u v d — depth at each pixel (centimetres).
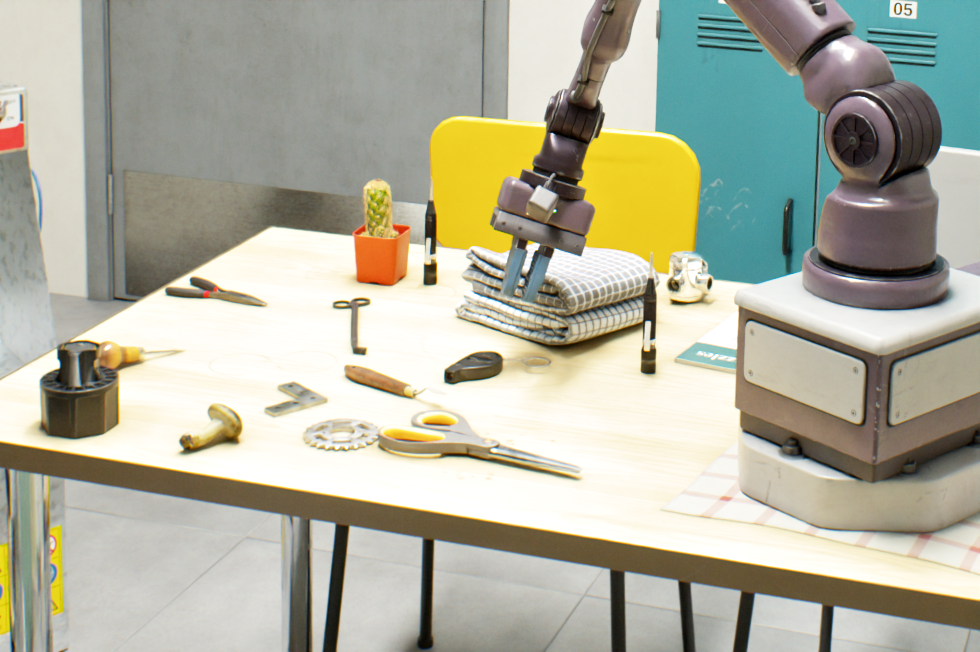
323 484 167.2
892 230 162.8
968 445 167.5
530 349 201.9
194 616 293.4
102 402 175.9
